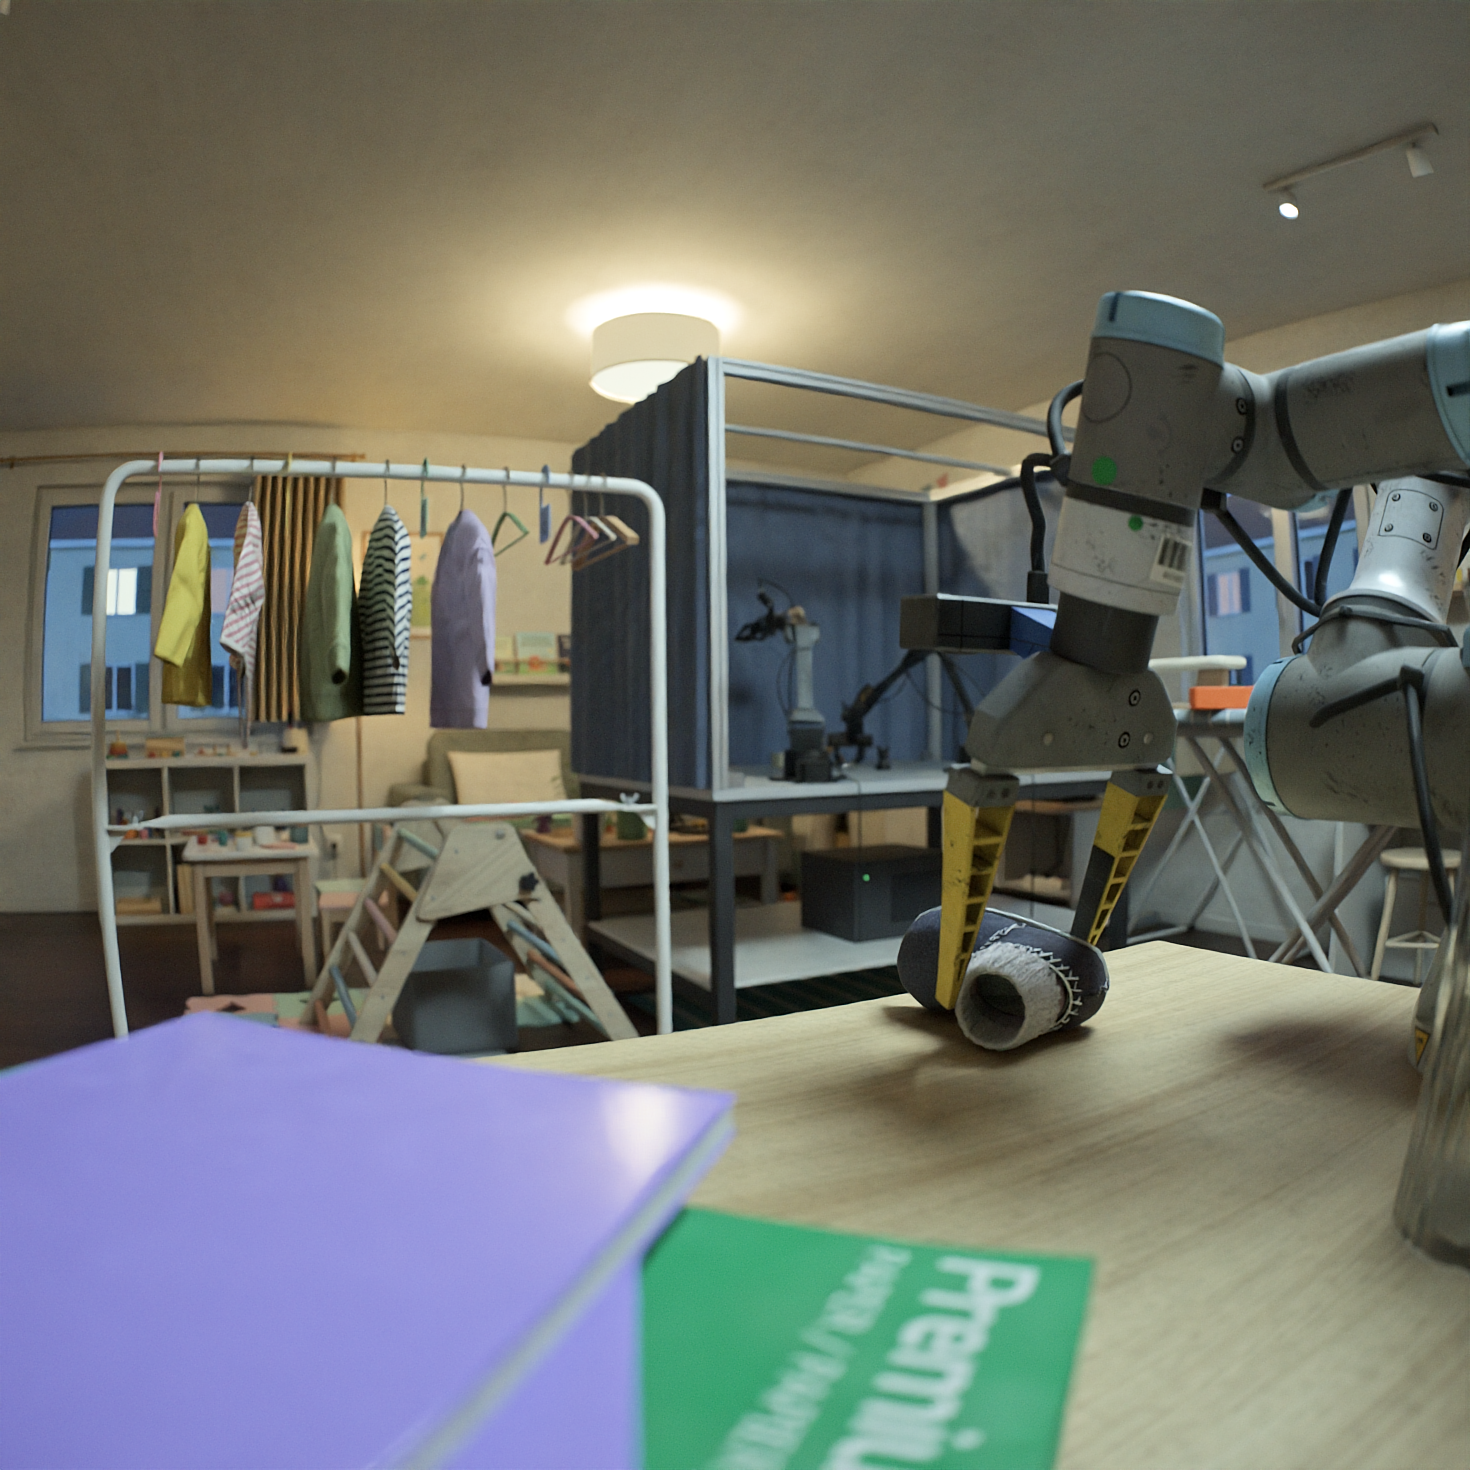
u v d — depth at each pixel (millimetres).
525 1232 157
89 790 4367
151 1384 96
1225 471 423
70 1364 96
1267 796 499
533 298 3495
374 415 4776
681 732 2541
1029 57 1942
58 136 1828
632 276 3347
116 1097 197
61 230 2303
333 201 2576
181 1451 85
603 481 1734
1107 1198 313
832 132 2389
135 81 1702
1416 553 467
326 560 1401
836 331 3908
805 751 2719
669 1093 227
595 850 3340
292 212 2596
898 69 2060
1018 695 435
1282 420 407
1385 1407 167
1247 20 1603
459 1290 136
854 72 2086
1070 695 439
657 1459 118
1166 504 405
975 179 2610
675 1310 162
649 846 3695
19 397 3624
